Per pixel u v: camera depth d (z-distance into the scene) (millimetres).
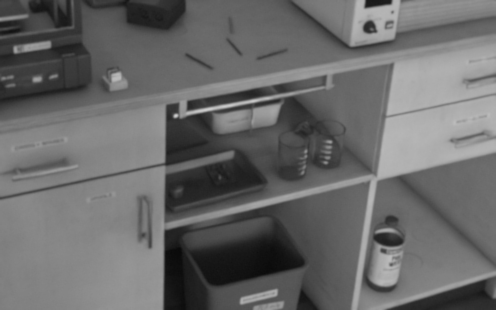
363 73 2228
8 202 1841
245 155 2308
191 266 2396
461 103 2266
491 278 2756
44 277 1972
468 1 2190
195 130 2387
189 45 2030
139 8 2081
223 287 2286
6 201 1838
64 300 2028
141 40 2039
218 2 2235
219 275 2572
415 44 2095
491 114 2333
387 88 2150
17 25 1852
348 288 2498
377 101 2195
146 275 2096
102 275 2039
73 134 1829
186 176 2211
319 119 2466
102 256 2013
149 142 1918
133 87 1858
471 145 2358
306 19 2179
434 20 2173
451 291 2729
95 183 1910
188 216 2082
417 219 2899
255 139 2374
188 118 2445
